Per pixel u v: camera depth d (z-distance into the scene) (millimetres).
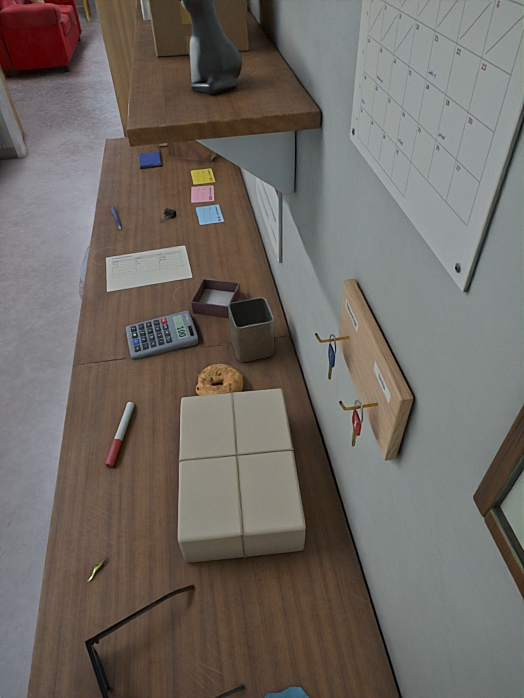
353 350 566
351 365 583
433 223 357
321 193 672
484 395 329
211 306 1113
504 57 254
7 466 1912
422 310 407
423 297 401
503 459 289
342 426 736
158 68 755
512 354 291
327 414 829
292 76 707
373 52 420
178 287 1214
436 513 434
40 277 2782
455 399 370
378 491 599
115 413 944
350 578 716
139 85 700
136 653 655
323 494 812
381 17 394
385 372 469
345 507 789
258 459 770
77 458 875
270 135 760
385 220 459
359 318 527
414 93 358
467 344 342
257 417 828
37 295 2666
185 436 805
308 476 836
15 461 1927
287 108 617
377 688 619
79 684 632
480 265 312
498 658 356
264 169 797
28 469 1900
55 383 2211
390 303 476
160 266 1277
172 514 795
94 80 5296
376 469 595
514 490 293
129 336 1077
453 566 413
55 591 715
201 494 731
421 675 530
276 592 706
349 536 760
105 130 4283
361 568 737
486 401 327
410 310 431
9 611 1536
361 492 678
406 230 416
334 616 681
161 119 604
